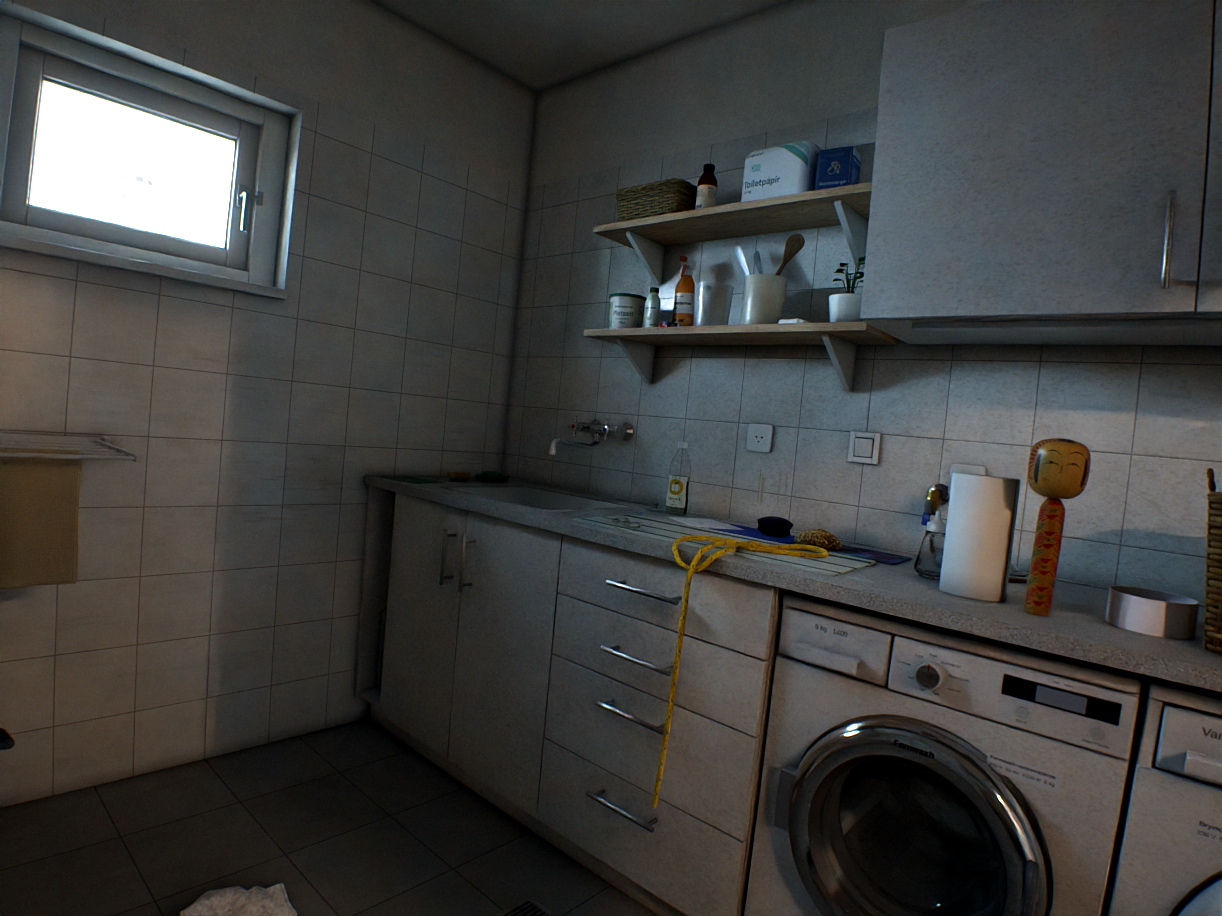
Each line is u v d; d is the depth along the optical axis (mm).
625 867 1576
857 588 1234
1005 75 1320
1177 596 1116
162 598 1944
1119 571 1448
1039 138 1278
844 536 1872
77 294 1722
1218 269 1090
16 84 1656
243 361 2054
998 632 1066
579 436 2559
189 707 2023
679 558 1462
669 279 2306
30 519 1406
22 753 1711
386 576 2472
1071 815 1016
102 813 1725
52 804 1729
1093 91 1217
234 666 2115
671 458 2274
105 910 1392
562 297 2647
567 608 1732
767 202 1814
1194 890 910
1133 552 1433
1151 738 957
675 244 2282
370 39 2240
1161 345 1411
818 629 1306
